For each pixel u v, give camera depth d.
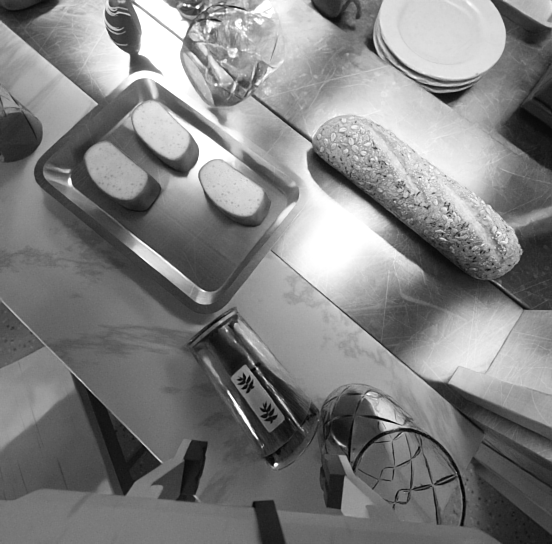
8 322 1.142
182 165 0.271
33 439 0.320
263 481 0.227
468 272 0.259
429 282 0.270
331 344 0.253
